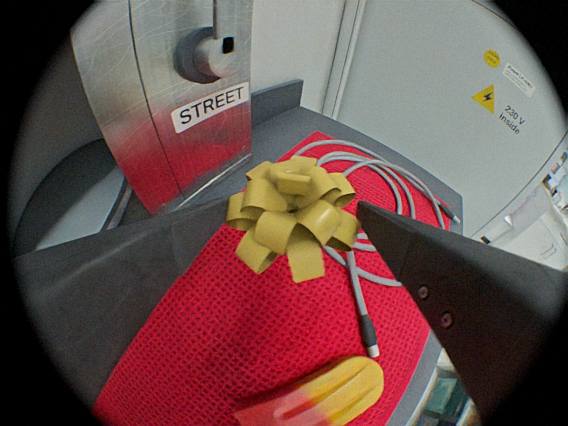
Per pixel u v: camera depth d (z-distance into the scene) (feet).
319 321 0.482
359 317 0.496
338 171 0.857
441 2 0.516
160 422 0.219
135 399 0.239
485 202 1.226
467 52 0.669
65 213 0.439
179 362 0.357
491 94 0.730
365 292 0.545
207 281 0.513
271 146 0.927
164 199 0.534
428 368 0.390
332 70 1.364
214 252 0.571
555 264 2.027
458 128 1.087
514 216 3.497
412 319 0.492
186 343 0.395
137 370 0.302
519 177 0.860
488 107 0.806
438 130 1.218
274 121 1.083
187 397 0.298
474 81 0.773
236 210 0.284
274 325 0.465
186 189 0.600
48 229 0.373
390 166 0.889
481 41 0.533
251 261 0.260
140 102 0.308
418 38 0.838
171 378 0.321
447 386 1.683
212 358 0.385
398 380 0.371
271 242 0.243
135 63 0.237
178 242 0.167
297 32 0.823
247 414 0.258
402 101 1.269
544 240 2.313
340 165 0.885
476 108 0.886
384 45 1.034
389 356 0.421
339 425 0.255
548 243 2.199
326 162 0.885
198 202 0.684
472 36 0.556
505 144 0.846
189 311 0.450
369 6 0.847
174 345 0.383
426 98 1.123
